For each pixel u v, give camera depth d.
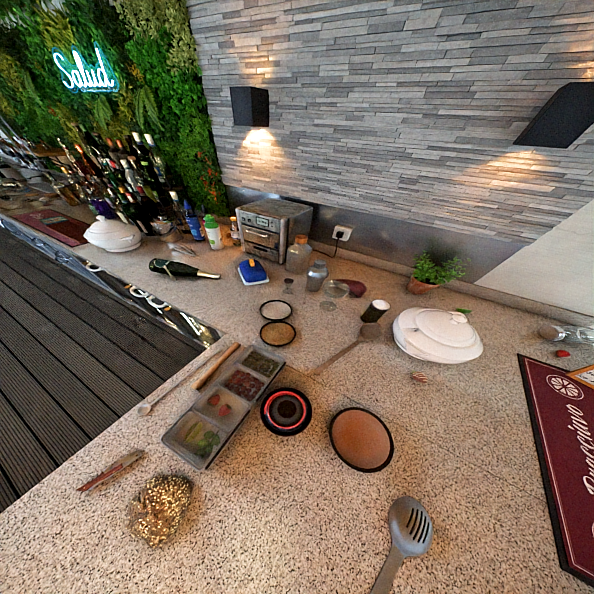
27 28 1.067
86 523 0.386
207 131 1.003
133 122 1.177
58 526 0.382
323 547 0.376
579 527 0.407
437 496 0.435
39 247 2.263
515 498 0.438
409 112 0.633
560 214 0.634
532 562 0.373
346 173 0.846
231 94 0.749
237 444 0.489
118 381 1.387
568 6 0.413
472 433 0.529
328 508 0.414
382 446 0.469
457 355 0.577
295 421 0.469
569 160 0.550
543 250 0.735
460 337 0.578
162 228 1.157
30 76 1.289
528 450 0.505
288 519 0.401
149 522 0.370
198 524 0.391
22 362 1.461
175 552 0.365
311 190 0.977
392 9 0.515
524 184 0.622
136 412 0.532
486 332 0.798
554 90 0.488
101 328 1.719
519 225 0.697
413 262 1.008
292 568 0.357
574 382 0.647
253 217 0.929
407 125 0.653
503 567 0.367
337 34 0.590
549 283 0.799
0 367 1.428
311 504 0.418
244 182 1.135
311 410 0.502
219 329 0.754
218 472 0.449
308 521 0.400
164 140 1.219
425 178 0.728
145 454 0.468
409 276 1.064
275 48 0.675
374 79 0.618
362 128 0.712
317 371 0.604
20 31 1.120
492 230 0.743
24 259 2.474
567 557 0.377
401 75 0.586
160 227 1.151
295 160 0.909
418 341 0.611
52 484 0.424
